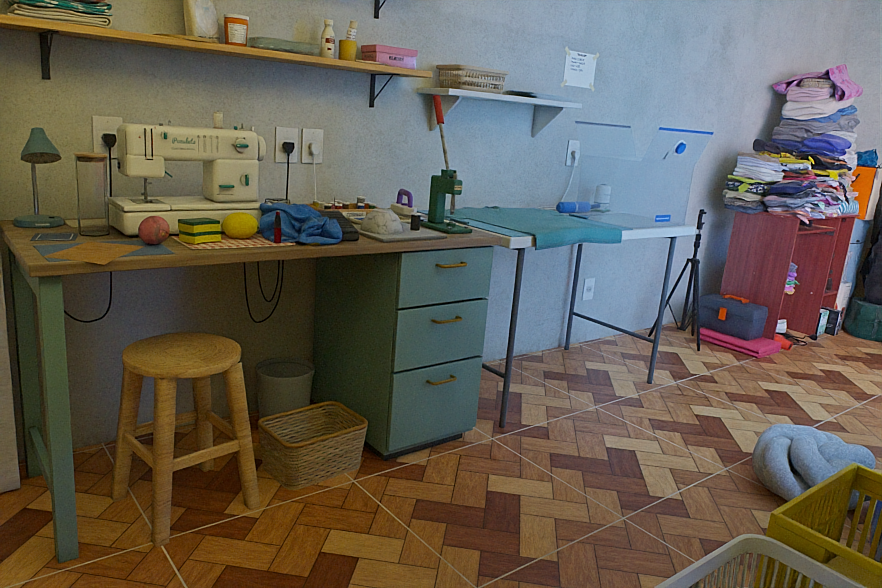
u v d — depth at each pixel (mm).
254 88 2233
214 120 1907
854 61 4696
